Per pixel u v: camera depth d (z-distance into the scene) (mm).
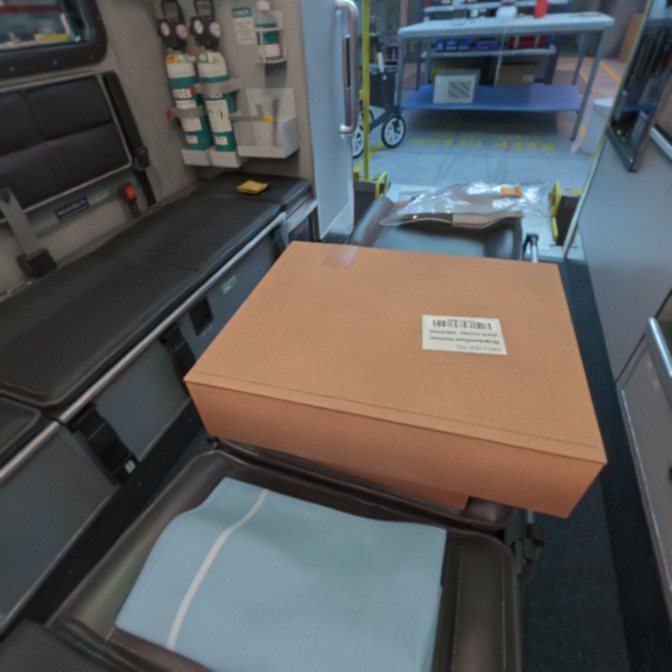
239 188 1499
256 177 1621
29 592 767
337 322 539
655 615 707
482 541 520
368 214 1251
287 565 447
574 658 770
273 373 471
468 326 517
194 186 1725
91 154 1247
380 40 2937
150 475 1062
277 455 662
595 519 968
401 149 3464
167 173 1625
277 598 417
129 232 1277
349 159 1977
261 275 1403
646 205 1074
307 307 570
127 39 1350
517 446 379
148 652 413
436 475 449
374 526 514
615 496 942
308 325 538
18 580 743
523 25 3029
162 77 1515
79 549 883
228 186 1553
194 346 1116
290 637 375
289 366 478
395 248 1158
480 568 481
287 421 466
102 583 460
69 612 438
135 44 1382
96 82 1230
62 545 821
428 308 552
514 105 3512
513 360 465
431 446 417
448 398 427
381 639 357
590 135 3043
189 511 507
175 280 1028
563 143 3337
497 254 1051
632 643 760
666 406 789
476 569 481
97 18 1230
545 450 372
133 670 407
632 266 1089
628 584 813
